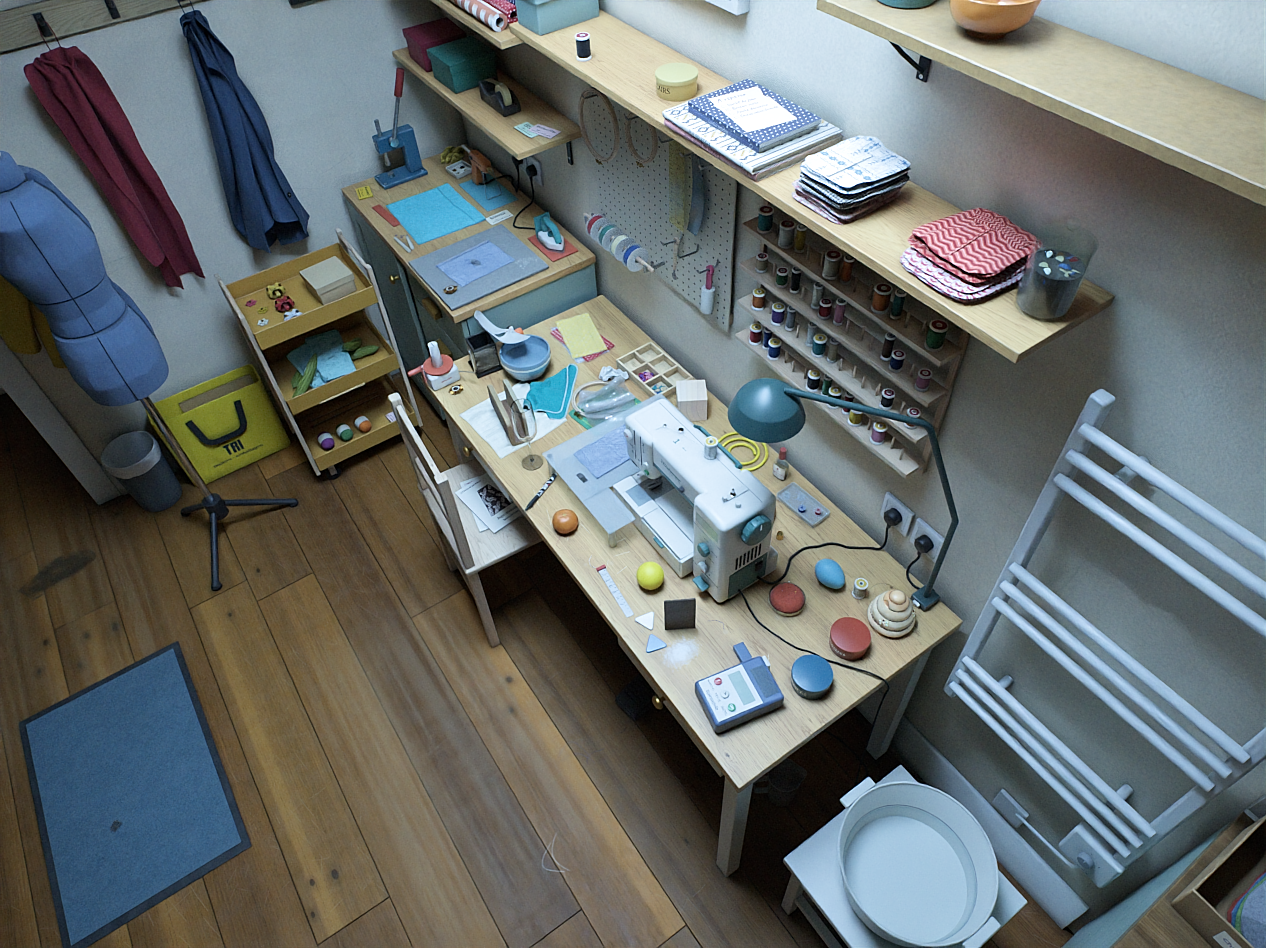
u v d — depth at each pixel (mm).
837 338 1757
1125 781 1732
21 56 2307
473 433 2375
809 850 1959
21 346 2663
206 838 2403
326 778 2512
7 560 3101
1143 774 1678
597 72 1830
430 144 3152
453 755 2542
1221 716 1451
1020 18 1081
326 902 2285
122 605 2949
